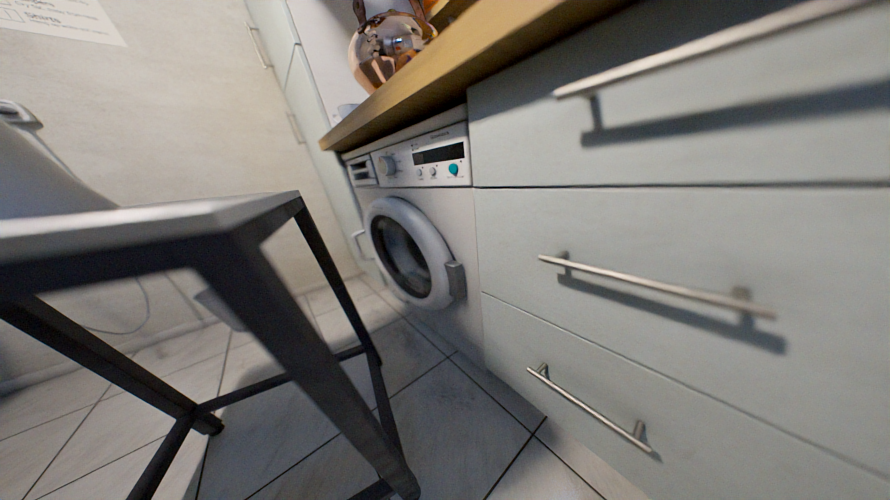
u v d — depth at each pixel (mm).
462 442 479
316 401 193
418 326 860
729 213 150
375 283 1247
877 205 112
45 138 621
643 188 181
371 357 597
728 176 144
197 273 119
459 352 719
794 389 163
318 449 490
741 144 135
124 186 729
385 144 476
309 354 170
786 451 183
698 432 230
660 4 135
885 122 103
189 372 735
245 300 135
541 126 216
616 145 179
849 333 135
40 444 552
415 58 247
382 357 726
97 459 508
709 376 201
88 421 600
